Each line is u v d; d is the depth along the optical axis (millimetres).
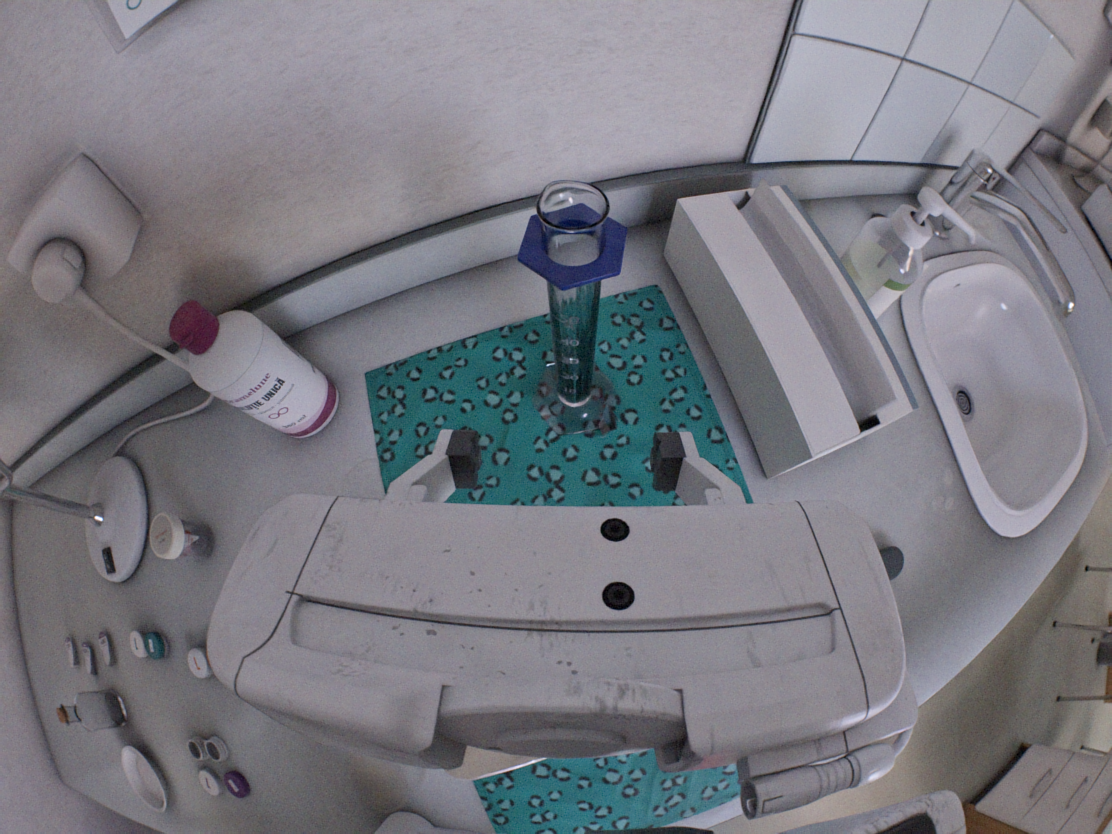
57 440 317
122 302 248
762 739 71
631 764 259
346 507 125
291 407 299
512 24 192
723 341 332
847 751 72
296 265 321
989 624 257
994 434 433
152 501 338
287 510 122
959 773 682
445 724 82
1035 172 322
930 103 262
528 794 254
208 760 252
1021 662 773
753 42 224
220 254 270
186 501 336
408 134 249
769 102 280
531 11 185
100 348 272
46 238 120
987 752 680
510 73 227
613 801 249
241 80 157
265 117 189
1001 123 269
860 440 327
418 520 122
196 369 224
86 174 128
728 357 332
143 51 98
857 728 76
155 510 334
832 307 275
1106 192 190
